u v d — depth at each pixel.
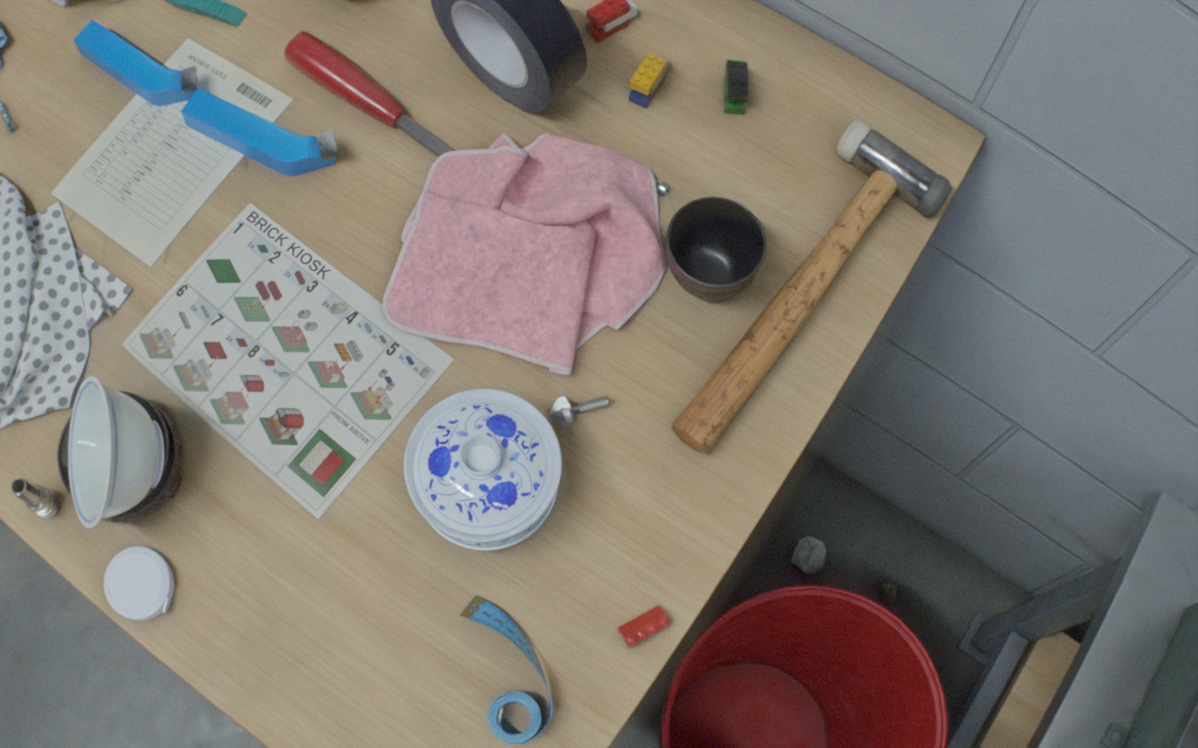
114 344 0.835
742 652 1.528
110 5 0.943
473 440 0.726
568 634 0.766
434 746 0.741
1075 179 0.868
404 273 0.841
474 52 0.878
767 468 0.803
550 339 0.821
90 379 0.718
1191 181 0.775
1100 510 1.292
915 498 1.620
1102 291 0.962
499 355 0.831
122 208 0.872
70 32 0.934
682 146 0.887
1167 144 0.763
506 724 0.746
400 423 0.814
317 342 0.834
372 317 0.840
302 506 0.795
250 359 0.830
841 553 1.671
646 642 0.764
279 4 0.937
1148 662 1.005
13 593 1.645
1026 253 0.994
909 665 1.222
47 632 1.626
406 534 0.788
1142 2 0.671
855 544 1.676
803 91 0.905
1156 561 1.038
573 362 0.829
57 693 1.596
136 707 1.592
